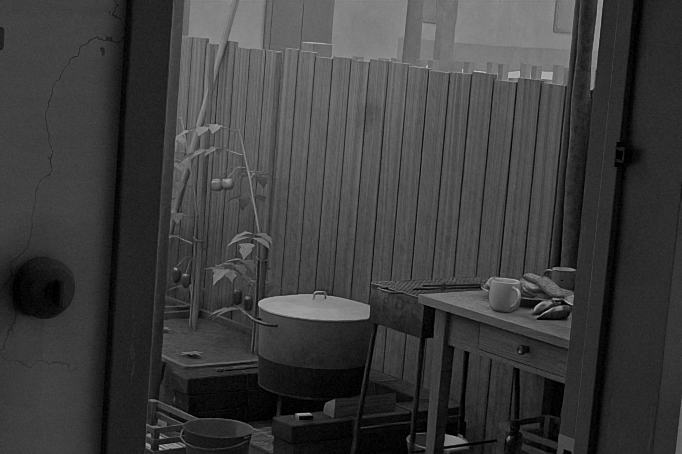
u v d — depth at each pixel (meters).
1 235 1.599
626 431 2.273
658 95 2.210
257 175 7.023
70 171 1.634
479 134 5.846
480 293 5.187
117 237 1.668
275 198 6.915
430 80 6.062
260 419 6.125
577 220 5.414
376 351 6.368
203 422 5.438
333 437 5.478
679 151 2.182
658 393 2.223
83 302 1.668
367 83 6.378
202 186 6.912
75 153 1.634
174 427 5.620
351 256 6.486
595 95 2.307
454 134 5.958
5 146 1.586
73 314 1.663
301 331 5.655
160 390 6.319
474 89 5.862
